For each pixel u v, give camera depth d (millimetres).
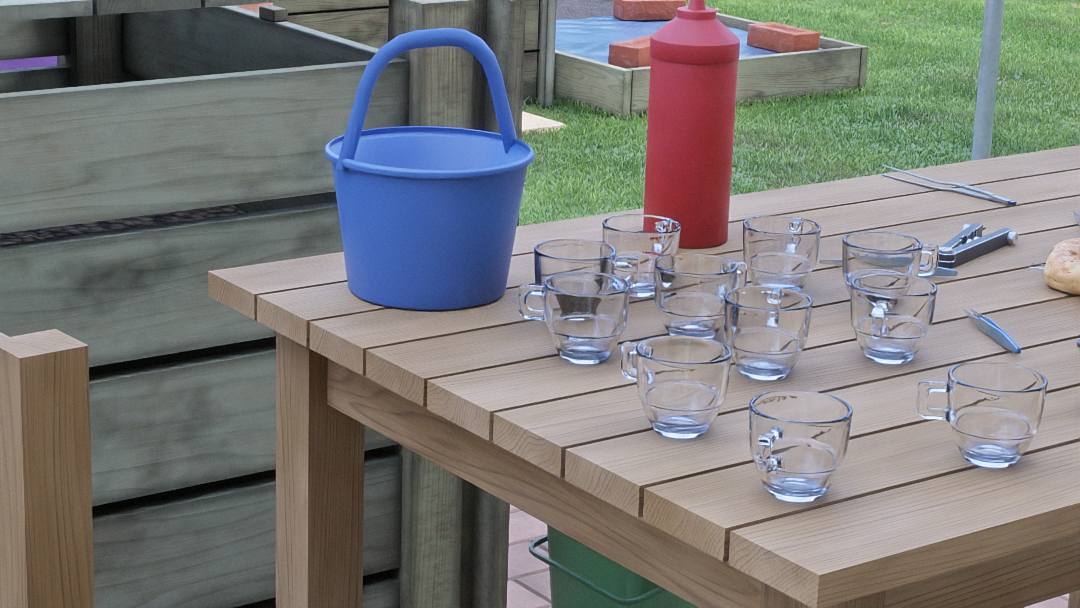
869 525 1389
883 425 1572
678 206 2010
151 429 2455
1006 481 1472
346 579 1941
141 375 2431
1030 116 6424
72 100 2305
